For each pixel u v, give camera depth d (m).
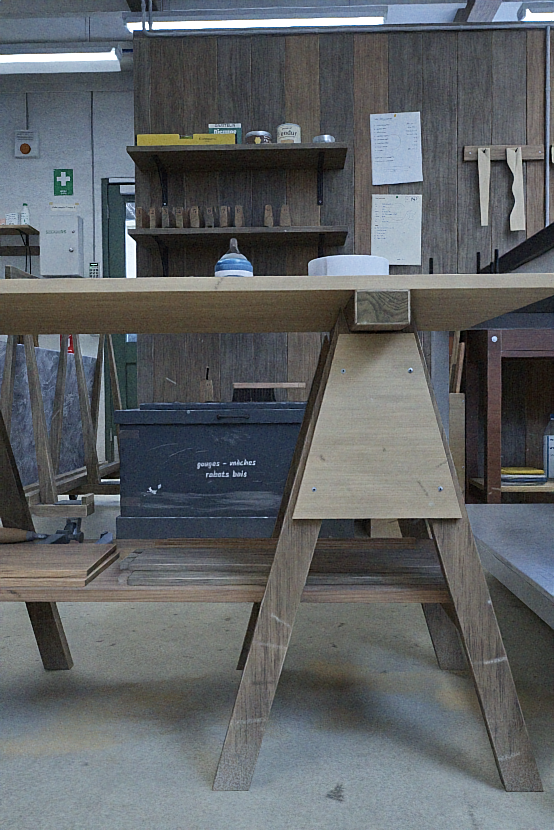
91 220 5.498
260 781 1.031
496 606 1.866
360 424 0.977
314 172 3.061
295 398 3.092
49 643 1.456
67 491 3.129
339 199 3.061
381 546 1.298
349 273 1.325
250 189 3.072
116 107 5.467
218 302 1.027
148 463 2.620
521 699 1.300
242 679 1.001
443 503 0.978
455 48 3.028
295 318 1.252
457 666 1.437
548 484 2.756
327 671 1.437
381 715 1.239
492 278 0.905
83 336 5.526
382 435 0.977
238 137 2.950
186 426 2.612
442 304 1.068
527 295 0.976
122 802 0.980
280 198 3.069
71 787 1.019
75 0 4.428
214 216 2.885
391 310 0.906
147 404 2.675
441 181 3.046
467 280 0.906
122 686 1.371
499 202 3.042
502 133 3.033
